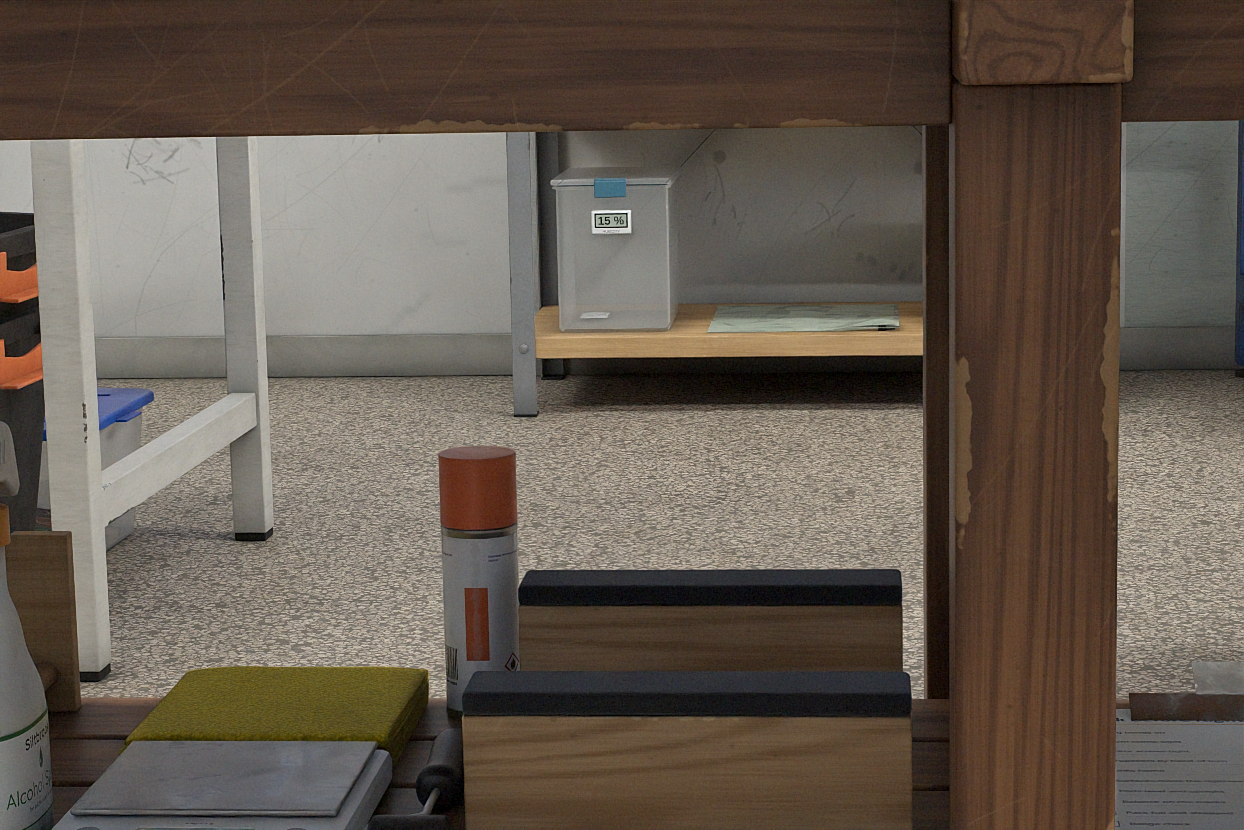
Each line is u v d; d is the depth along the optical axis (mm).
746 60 1164
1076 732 1178
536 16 1169
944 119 1161
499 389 4338
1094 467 1158
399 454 3776
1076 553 1165
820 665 1542
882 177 4380
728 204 4408
